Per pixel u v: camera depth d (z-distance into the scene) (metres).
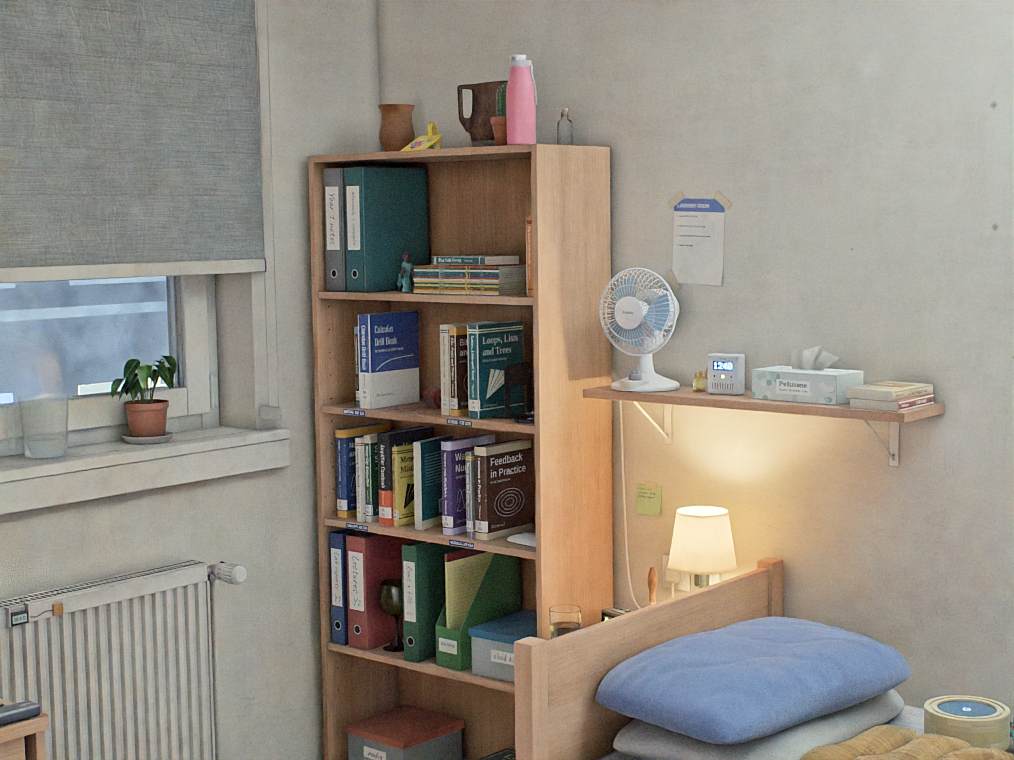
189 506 4.079
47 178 3.657
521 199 4.182
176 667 3.954
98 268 3.771
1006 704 3.460
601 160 3.963
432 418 4.070
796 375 3.545
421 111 4.425
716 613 3.571
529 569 4.277
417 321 4.379
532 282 3.876
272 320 4.262
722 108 3.793
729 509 3.880
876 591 3.640
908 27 3.469
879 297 3.570
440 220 4.375
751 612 3.689
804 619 3.770
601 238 3.981
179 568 3.940
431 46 4.379
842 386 3.495
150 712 3.890
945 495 3.509
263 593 4.292
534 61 4.150
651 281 3.970
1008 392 3.395
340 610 4.372
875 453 3.611
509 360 4.083
